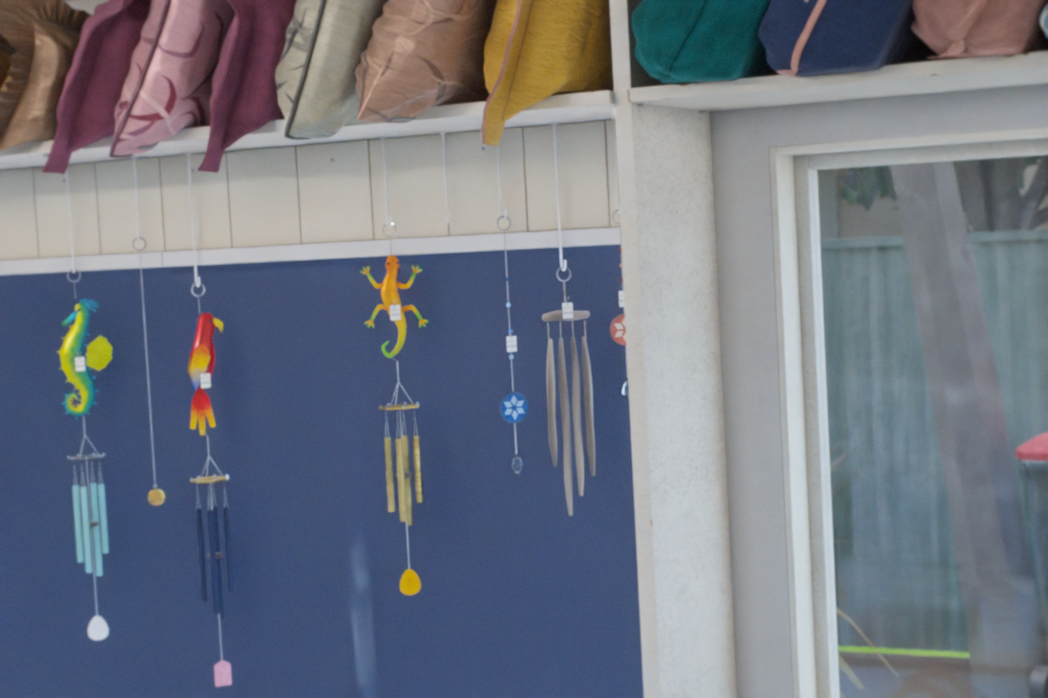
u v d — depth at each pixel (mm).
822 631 2869
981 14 2239
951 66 2302
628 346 2541
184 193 3211
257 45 2696
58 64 2888
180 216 3219
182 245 3222
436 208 2996
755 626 2826
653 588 2554
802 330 2845
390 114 2558
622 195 2527
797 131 2735
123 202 3271
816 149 2725
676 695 2617
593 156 2867
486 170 2951
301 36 2605
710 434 2765
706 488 2744
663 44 2395
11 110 2900
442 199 2990
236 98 2715
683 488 2658
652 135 2578
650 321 2557
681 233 2672
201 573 3205
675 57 2386
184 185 3210
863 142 2693
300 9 2613
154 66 2728
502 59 2523
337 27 2583
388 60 2534
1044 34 2323
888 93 2599
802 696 2813
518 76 2509
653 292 2569
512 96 2509
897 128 2670
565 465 2886
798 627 2802
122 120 2741
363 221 3058
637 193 2524
